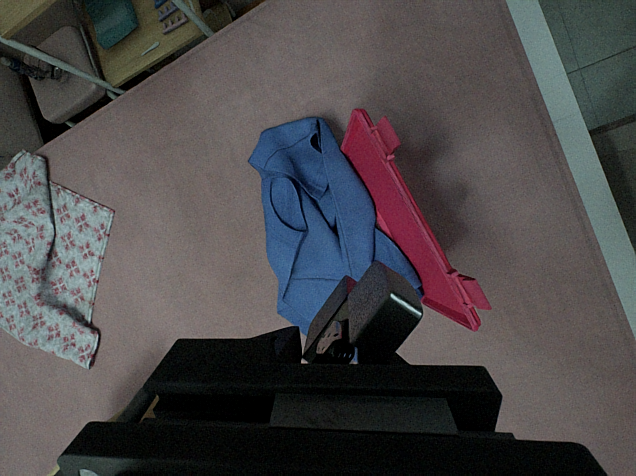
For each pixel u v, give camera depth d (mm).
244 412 72
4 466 650
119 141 486
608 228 325
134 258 500
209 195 451
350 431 58
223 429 58
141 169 480
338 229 352
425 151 364
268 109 413
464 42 342
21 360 602
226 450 54
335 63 383
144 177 480
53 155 528
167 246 480
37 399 600
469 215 358
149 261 493
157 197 476
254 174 428
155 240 485
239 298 453
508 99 336
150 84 460
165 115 458
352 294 114
